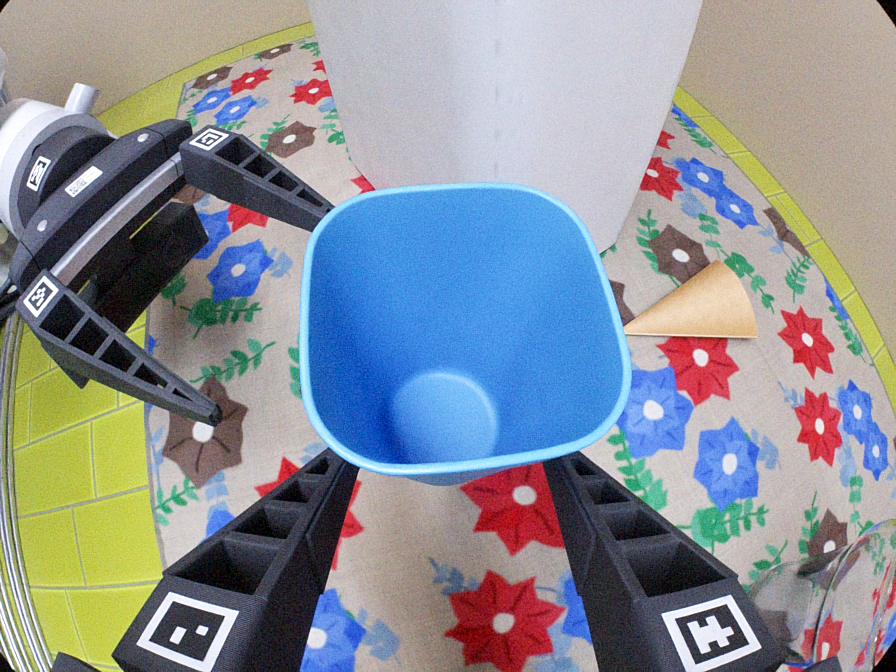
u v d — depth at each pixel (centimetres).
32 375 29.2
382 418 16.9
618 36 14.4
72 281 13.8
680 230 33.5
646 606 5.3
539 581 21.9
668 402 26.6
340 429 8.8
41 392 28.3
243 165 16.2
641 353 28.2
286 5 54.4
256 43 56.5
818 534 20.6
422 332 15.5
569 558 9.0
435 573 22.4
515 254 11.9
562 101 16.2
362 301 12.3
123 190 14.7
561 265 10.8
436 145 20.5
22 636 15.6
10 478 23.4
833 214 30.8
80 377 17.6
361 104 26.3
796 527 21.2
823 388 25.9
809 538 20.6
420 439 17.1
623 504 8.5
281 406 27.5
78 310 11.6
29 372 29.4
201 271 33.3
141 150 14.7
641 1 13.2
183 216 22.3
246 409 27.5
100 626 19.0
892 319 25.6
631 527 8.5
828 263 31.9
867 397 24.9
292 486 9.7
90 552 21.9
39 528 22.2
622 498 9.0
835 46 20.0
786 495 22.5
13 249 18.7
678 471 24.3
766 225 34.0
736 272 31.4
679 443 25.2
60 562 21.0
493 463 7.3
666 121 41.4
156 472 25.2
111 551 22.2
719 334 27.2
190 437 26.5
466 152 18.6
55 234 11.8
